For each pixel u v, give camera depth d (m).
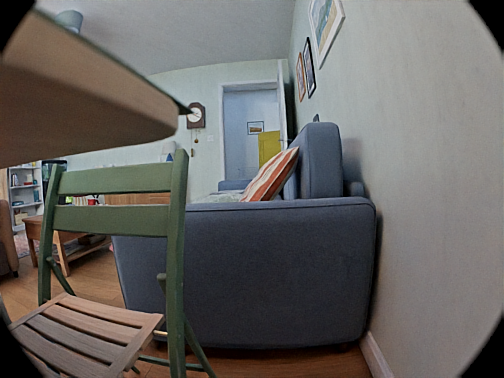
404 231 0.587
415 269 0.509
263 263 0.745
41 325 0.279
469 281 0.294
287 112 3.732
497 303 0.203
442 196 0.412
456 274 0.339
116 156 3.972
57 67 0.061
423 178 0.489
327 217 0.724
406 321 0.509
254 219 0.741
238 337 0.769
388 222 0.694
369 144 0.832
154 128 0.178
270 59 3.690
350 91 0.974
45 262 0.414
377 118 0.736
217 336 0.771
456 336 0.287
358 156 0.964
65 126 0.125
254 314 0.761
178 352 0.337
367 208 0.719
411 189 0.550
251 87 5.129
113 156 3.977
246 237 0.740
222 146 3.819
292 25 2.549
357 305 0.732
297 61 2.370
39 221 1.403
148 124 0.161
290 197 1.640
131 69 0.117
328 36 1.139
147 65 3.441
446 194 0.397
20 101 0.065
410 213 0.556
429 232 0.460
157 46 2.883
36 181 3.159
